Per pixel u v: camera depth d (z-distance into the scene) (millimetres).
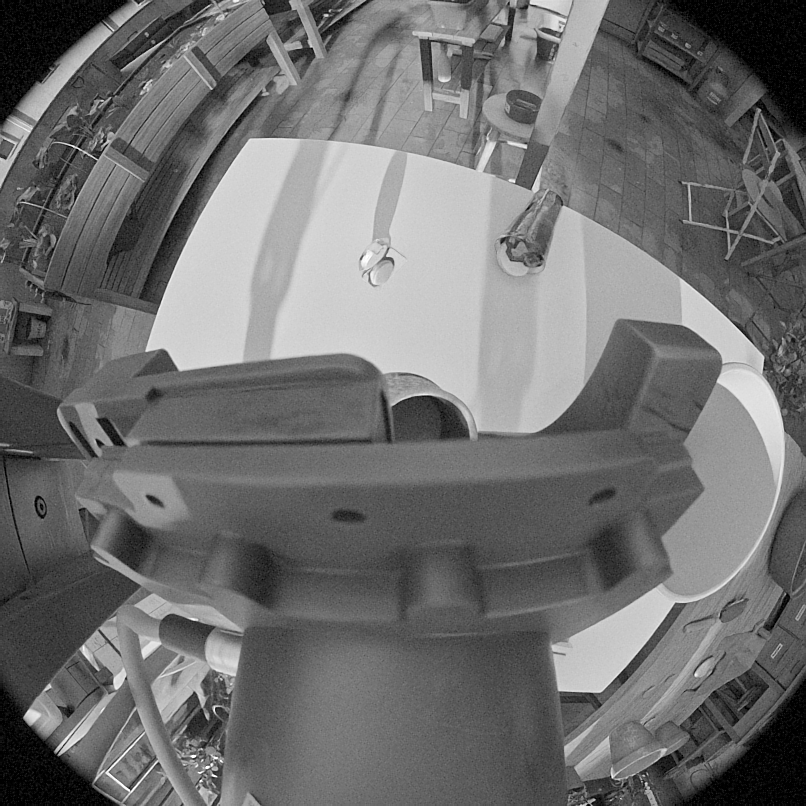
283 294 494
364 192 471
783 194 506
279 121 1291
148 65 594
